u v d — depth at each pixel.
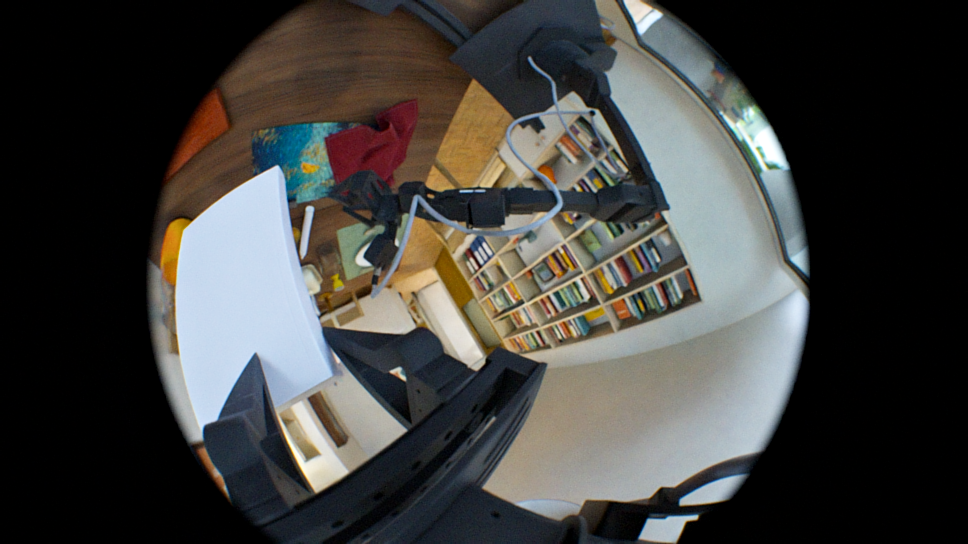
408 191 0.299
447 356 0.087
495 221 0.293
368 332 0.101
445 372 0.077
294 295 0.094
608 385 1.644
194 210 0.145
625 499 0.527
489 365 0.086
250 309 0.079
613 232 1.401
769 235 0.469
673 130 0.842
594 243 1.653
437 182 1.872
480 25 0.214
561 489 0.861
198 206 0.151
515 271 2.383
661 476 0.503
